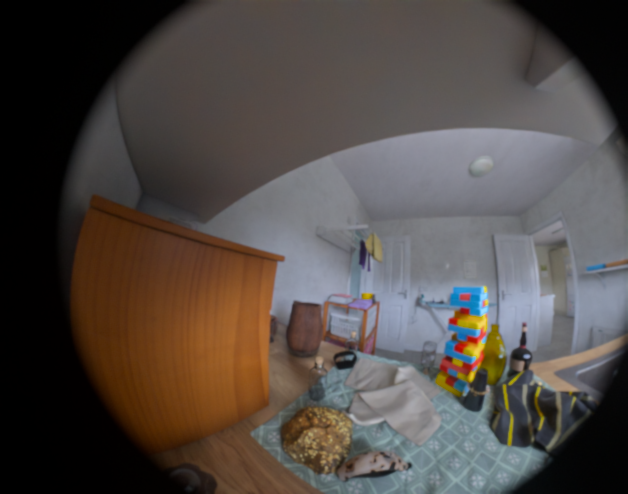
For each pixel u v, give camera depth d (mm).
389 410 163
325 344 457
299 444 81
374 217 2569
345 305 1049
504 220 1653
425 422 126
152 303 60
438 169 1209
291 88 58
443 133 816
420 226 2314
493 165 902
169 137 61
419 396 185
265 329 184
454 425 105
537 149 528
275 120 80
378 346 1902
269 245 686
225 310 134
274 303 692
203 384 80
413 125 79
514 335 1107
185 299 93
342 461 67
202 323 105
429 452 70
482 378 142
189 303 96
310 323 374
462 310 243
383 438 109
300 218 914
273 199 701
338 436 99
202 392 74
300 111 75
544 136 398
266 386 158
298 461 60
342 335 1030
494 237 1610
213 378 94
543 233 1749
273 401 161
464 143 834
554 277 1906
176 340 73
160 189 140
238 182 158
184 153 88
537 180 795
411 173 1354
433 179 1369
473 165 987
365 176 1513
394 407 170
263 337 178
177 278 88
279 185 733
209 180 145
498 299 1451
